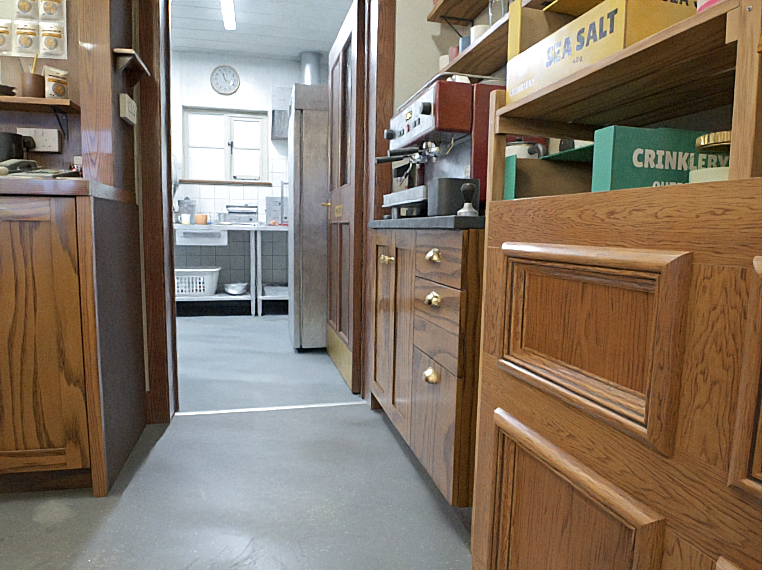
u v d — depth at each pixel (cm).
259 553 132.1
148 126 203.3
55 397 151.2
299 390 268.8
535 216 77.9
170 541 135.9
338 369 303.4
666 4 80.1
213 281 485.6
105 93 166.3
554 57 97.2
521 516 84.7
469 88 154.3
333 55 310.5
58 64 189.1
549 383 72.1
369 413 237.1
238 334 406.4
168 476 172.1
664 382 52.7
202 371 300.0
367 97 239.5
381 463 186.1
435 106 153.4
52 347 149.4
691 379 51.2
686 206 51.5
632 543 57.0
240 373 297.7
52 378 150.4
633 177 82.6
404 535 141.7
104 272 160.5
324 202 341.1
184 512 150.3
